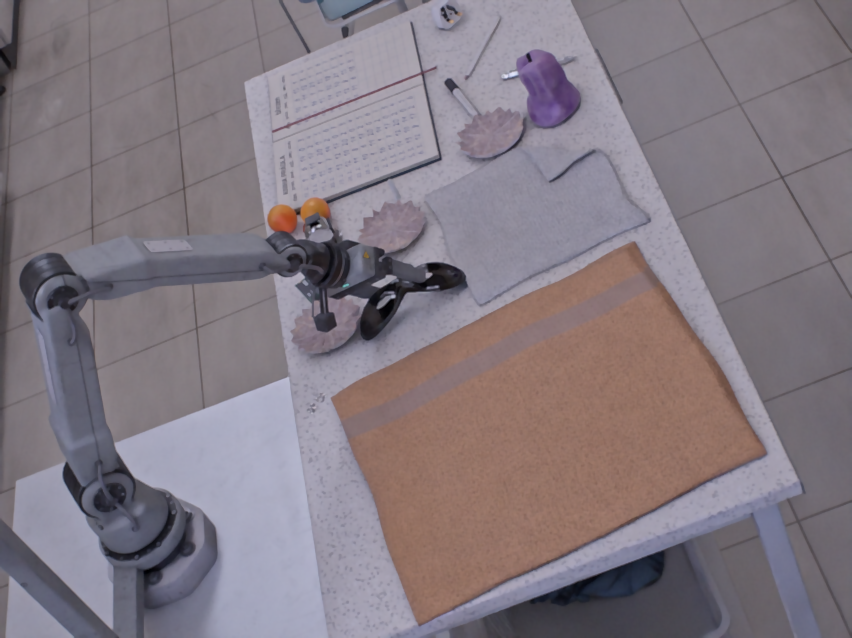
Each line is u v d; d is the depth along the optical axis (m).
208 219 4.092
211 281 2.014
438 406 2.089
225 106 4.436
